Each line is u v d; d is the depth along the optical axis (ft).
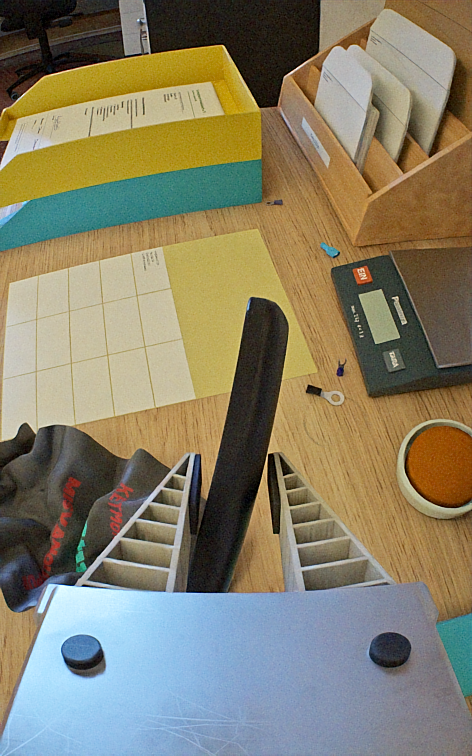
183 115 2.078
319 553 0.406
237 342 1.644
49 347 1.659
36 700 0.180
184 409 1.509
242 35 3.380
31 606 0.966
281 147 2.329
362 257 1.859
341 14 2.943
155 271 1.842
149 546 0.402
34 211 1.867
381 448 1.413
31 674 0.195
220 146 1.818
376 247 1.891
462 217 1.847
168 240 1.945
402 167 1.910
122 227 2.008
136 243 1.944
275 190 2.115
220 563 0.502
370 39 2.065
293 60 3.618
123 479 1.254
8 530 1.160
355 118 1.871
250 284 1.789
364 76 1.760
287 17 3.297
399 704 0.182
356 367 1.575
